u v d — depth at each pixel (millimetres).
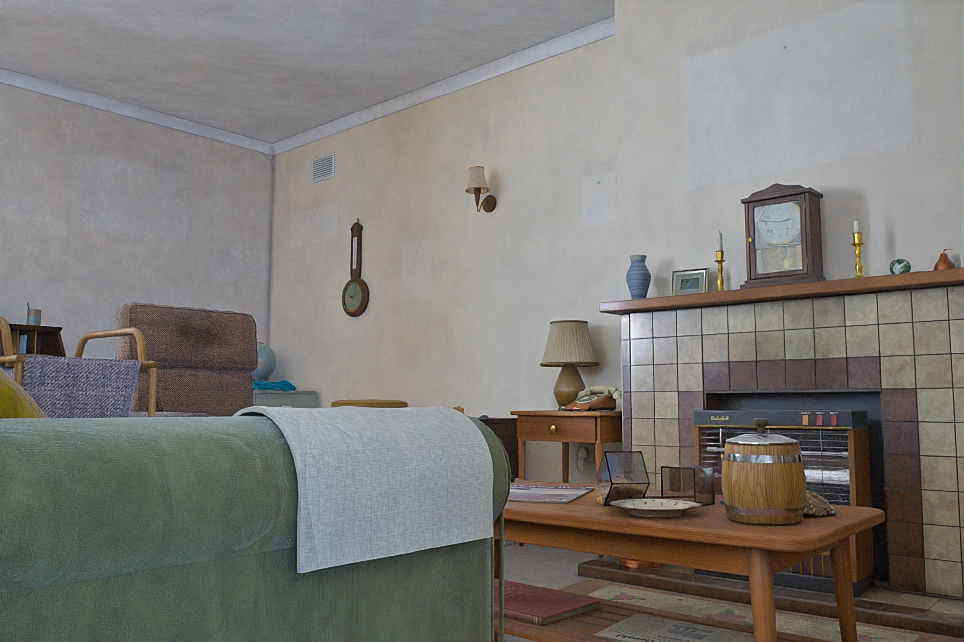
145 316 3050
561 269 3991
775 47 3024
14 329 4247
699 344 2996
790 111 2967
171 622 620
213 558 652
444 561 855
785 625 2212
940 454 2430
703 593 2584
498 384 4206
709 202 3159
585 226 3915
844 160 2821
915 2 2700
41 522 545
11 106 4482
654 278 3297
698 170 3202
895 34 2737
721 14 3186
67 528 557
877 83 2765
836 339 2665
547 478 3946
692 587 2611
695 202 3199
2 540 526
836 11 2879
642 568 2826
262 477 684
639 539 1389
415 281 4695
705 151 3187
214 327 3254
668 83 3324
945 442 2423
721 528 1282
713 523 1336
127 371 1529
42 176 4586
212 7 3740
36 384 1400
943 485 2417
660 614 1708
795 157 2941
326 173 5344
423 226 4686
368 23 3907
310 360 5315
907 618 2181
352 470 748
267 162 5761
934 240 2607
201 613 640
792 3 2992
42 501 548
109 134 4900
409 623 808
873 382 2576
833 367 2664
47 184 4604
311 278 5380
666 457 3050
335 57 4294
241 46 4156
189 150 5302
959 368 2414
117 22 3881
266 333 5660
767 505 1304
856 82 2814
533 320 4084
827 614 2322
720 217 3122
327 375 5181
